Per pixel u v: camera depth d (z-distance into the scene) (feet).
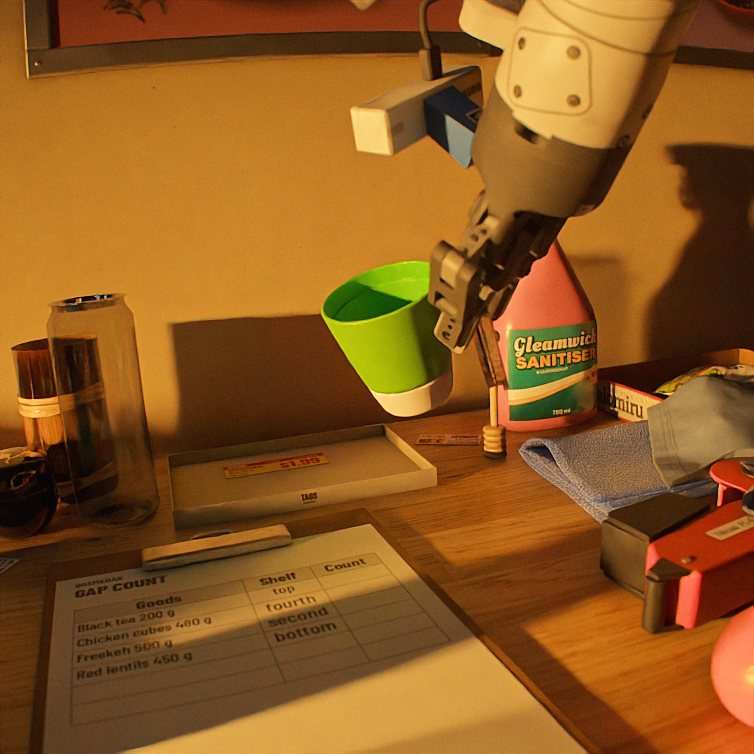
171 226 2.323
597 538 1.595
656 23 0.918
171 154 2.277
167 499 2.008
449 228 2.583
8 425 2.295
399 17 2.363
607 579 1.416
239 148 2.333
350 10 2.315
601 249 2.768
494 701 1.067
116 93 2.190
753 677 0.899
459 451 2.236
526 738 0.978
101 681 1.165
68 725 1.048
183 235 2.339
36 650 1.279
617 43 0.945
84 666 1.209
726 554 1.210
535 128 1.079
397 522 1.770
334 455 2.242
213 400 2.473
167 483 2.132
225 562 1.589
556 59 0.994
